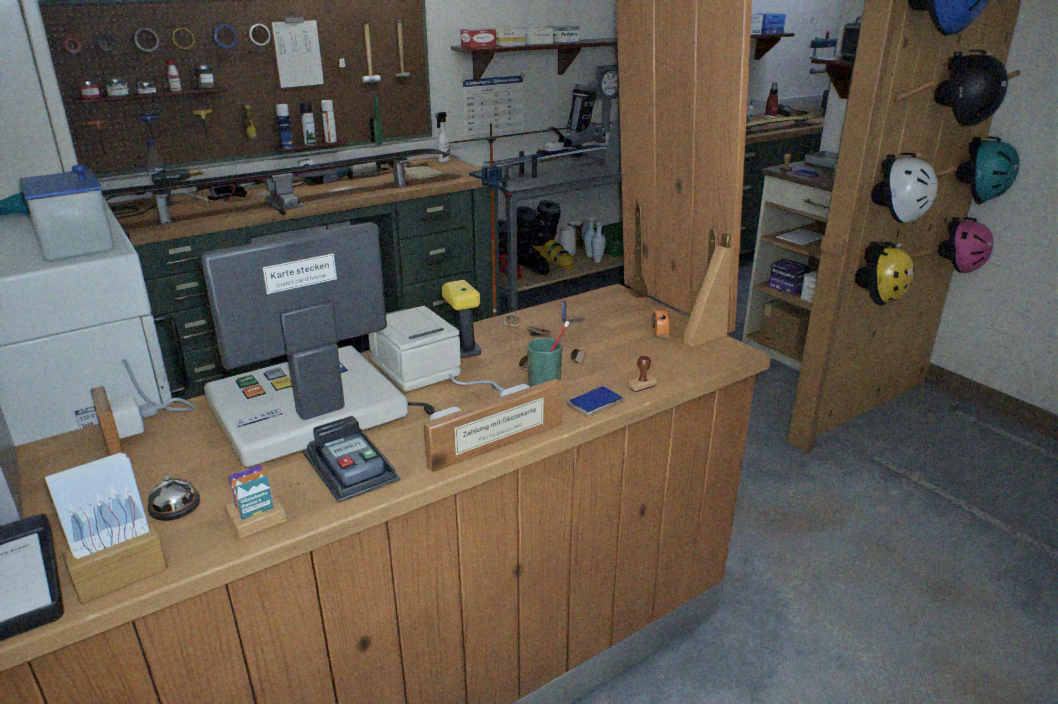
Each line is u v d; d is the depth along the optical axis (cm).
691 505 193.1
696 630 226.0
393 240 359.2
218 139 348.4
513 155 447.8
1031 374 322.2
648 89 186.7
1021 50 294.4
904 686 207.4
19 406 147.3
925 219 307.5
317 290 138.8
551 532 164.8
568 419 155.9
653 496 181.8
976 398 345.4
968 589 240.6
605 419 156.1
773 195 358.4
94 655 113.3
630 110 194.9
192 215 312.6
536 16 422.3
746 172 482.7
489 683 172.3
